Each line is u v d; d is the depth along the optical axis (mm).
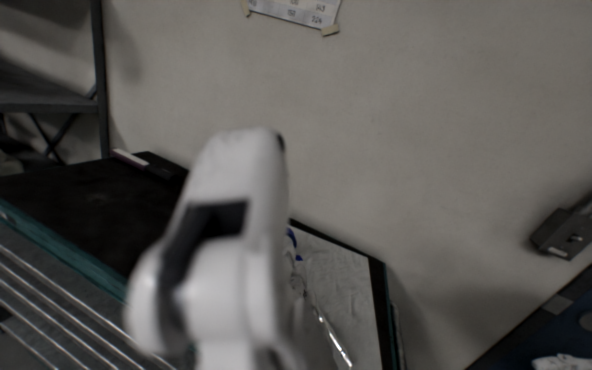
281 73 659
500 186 564
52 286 416
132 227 518
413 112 577
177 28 726
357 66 587
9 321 652
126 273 415
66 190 560
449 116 554
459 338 734
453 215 622
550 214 548
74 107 843
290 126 701
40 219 463
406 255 705
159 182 716
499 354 697
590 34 436
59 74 984
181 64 763
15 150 1180
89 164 689
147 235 510
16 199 489
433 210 636
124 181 665
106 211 537
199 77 755
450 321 726
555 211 539
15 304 568
